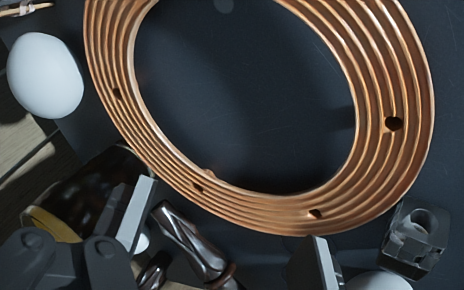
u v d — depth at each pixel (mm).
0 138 443
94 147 423
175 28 270
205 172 329
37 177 481
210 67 278
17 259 89
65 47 314
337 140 266
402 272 259
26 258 90
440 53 196
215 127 314
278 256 389
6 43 382
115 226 119
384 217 289
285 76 253
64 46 314
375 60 197
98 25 272
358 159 241
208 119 312
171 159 335
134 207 124
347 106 245
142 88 325
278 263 397
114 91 317
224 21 248
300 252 155
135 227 117
